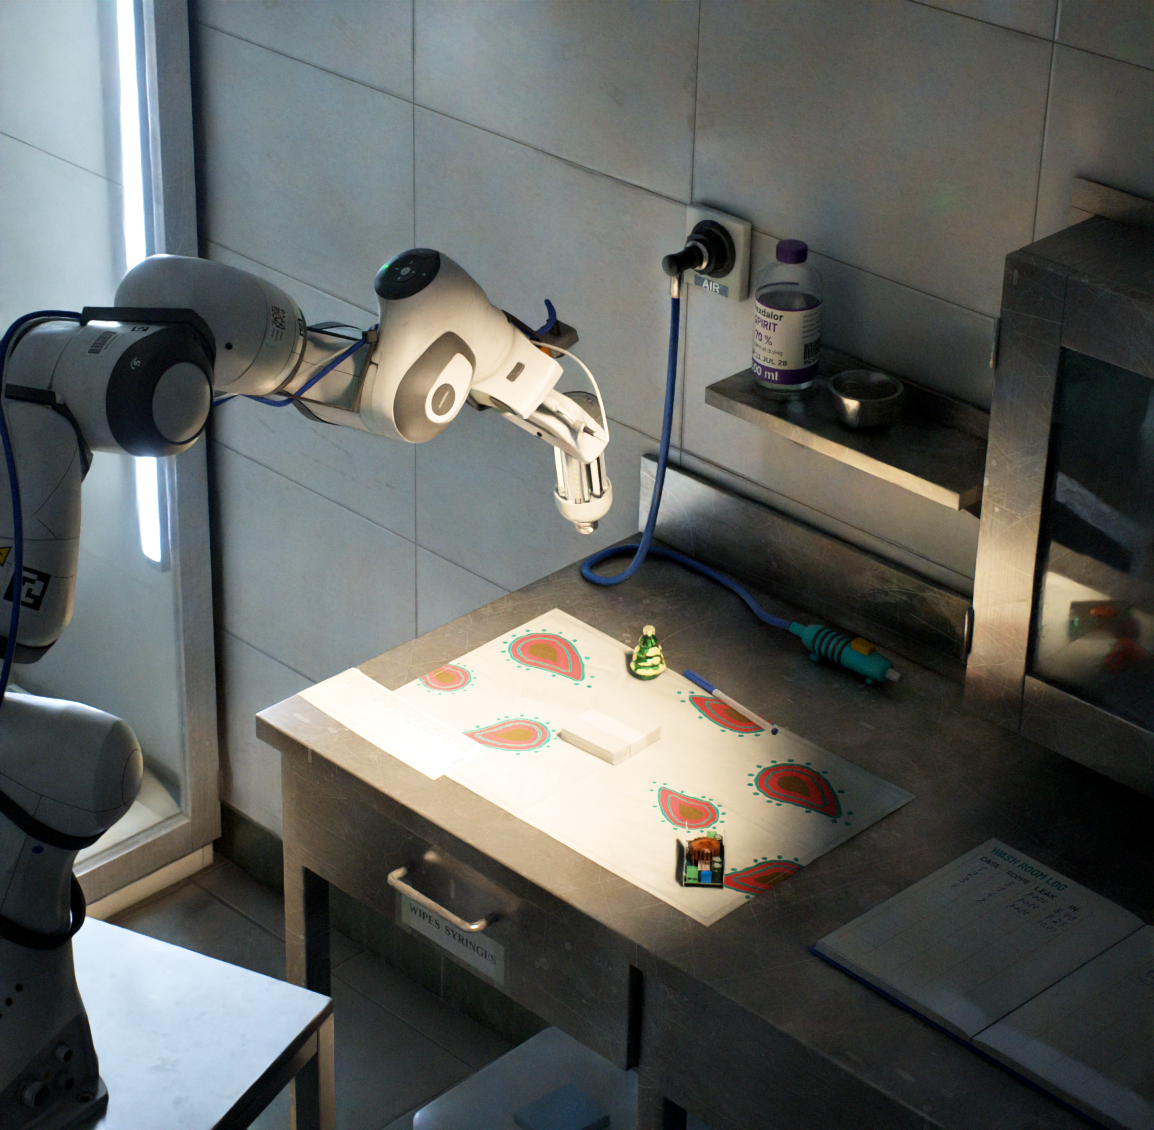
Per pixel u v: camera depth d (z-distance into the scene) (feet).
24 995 8.238
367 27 11.479
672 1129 9.217
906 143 9.672
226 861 14.190
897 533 10.258
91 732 7.914
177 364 7.957
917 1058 8.358
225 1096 8.489
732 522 10.784
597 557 10.931
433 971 13.211
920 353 9.916
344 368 9.152
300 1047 8.786
